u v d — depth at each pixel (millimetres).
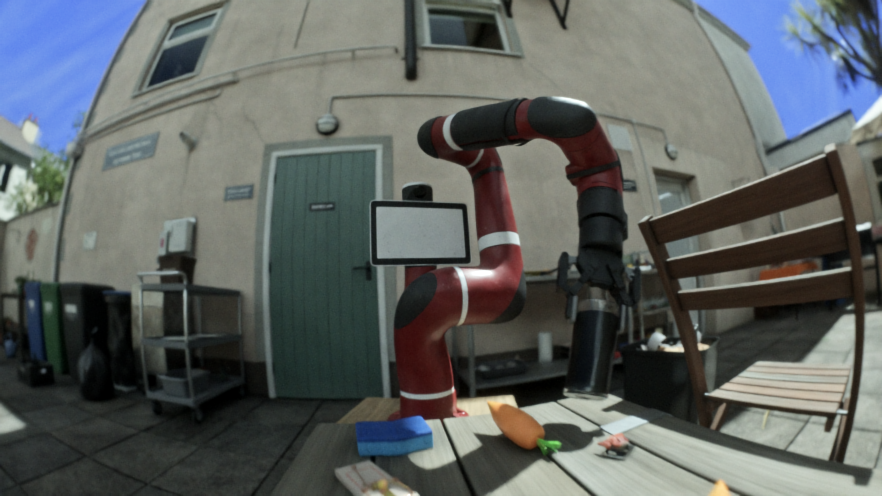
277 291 2298
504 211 758
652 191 2802
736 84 3530
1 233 1656
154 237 2214
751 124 3444
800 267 2049
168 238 2148
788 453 119
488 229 753
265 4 2711
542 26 3031
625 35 3257
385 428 382
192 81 2471
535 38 2973
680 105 3165
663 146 2961
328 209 2432
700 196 2950
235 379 2082
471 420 463
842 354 721
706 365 740
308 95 2565
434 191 2545
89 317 1593
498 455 331
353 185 2484
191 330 2123
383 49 2723
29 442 403
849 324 994
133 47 2456
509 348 2423
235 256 2293
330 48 2670
